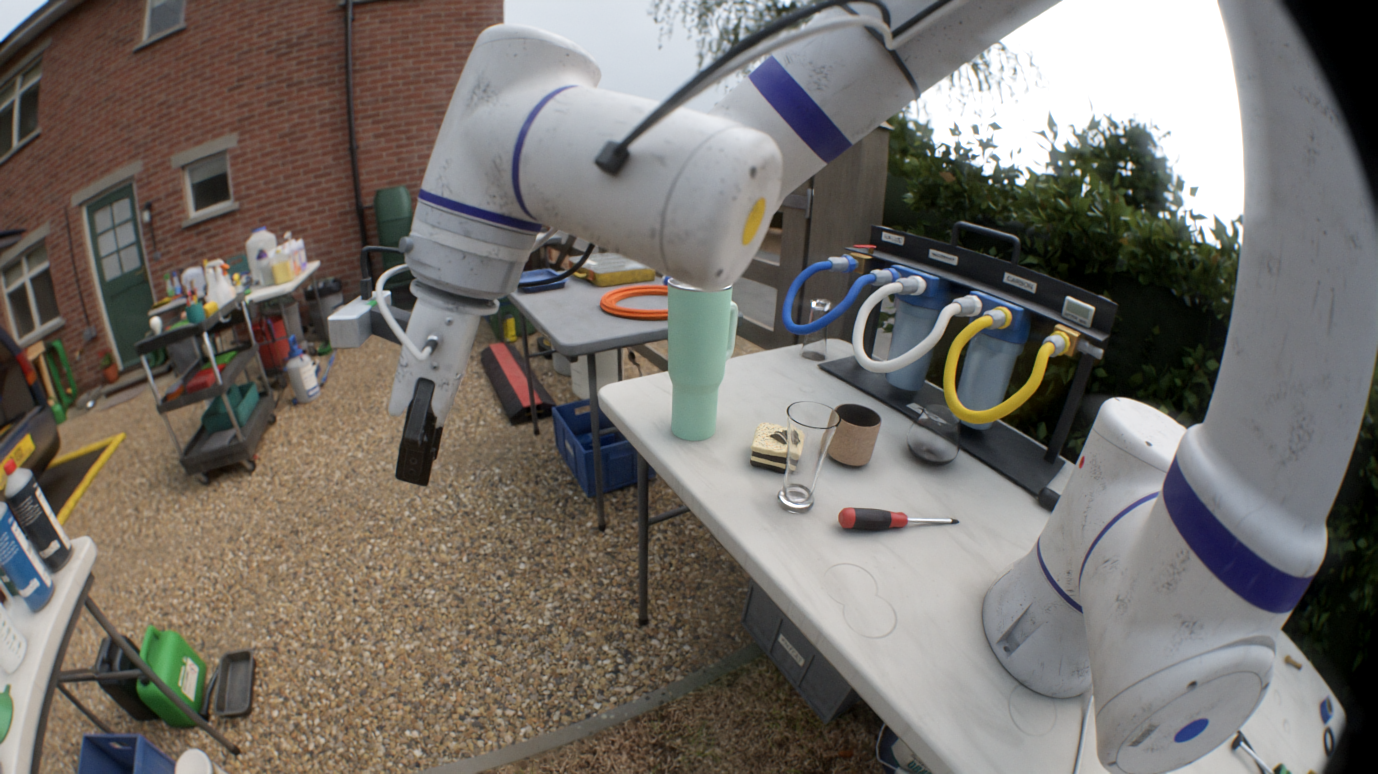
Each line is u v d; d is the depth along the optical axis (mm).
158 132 2404
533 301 1570
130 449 2072
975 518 576
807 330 769
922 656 399
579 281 1814
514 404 2338
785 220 1378
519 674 1141
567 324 1333
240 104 2811
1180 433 239
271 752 799
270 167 3307
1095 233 576
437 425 349
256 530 1559
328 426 2331
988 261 695
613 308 1389
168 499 1667
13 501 282
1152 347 586
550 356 3030
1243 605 80
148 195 2647
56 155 1600
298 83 3033
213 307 1644
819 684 974
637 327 1296
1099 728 158
